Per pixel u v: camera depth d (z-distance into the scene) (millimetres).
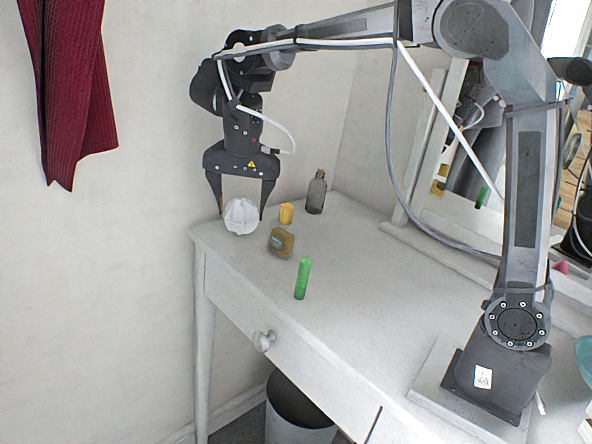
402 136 830
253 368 1142
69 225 581
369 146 900
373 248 738
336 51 818
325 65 814
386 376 457
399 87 809
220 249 659
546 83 299
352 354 483
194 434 1053
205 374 870
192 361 931
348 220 833
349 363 468
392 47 350
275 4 665
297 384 576
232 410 1138
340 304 571
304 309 550
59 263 594
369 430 479
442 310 591
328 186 1007
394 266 690
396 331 533
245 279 598
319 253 694
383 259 706
